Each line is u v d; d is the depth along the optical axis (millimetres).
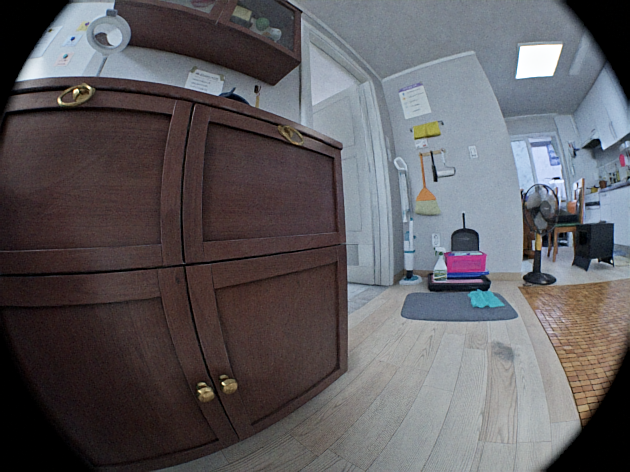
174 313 212
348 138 1712
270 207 357
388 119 1816
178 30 310
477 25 694
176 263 224
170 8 213
